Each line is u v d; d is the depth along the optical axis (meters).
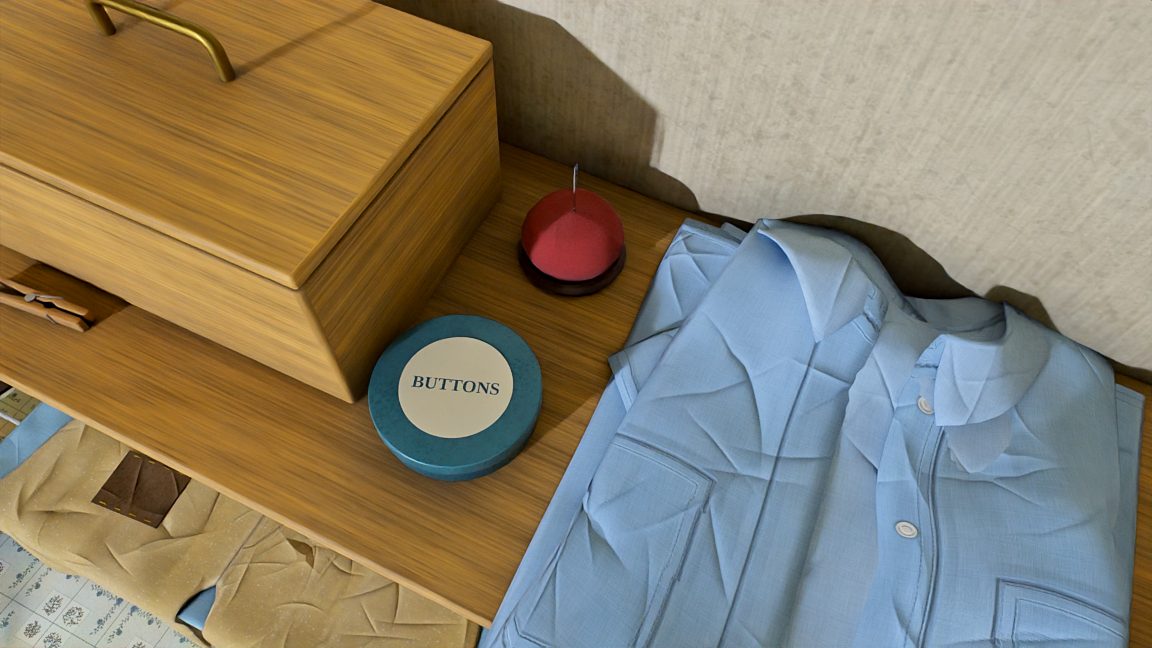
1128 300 0.433
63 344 0.439
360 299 0.386
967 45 0.358
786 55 0.403
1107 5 0.320
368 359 0.422
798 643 0.358
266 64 0.396
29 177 0.358
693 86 0.445
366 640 0.793
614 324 0.473
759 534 0.383
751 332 0.442
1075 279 0.437
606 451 0.407
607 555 0.369
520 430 0.398
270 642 0.783
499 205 0.521
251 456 0.409
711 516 0.384
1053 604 0.342
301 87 0.388
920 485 0.403
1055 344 0.468
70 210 0.369
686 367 0.436
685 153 0.490
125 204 0.339
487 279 0.486
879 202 0.454
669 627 0.351
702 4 0.400
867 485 0.406
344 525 0.392
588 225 0.462
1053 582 0.347
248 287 0.350
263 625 0.793
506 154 0.549
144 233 0.351
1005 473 0.403
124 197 0.340
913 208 0.447
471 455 0.388
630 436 0.410
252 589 0.814
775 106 0.431
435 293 0.477
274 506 0.395
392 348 0.420
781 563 0.377
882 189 0.445
